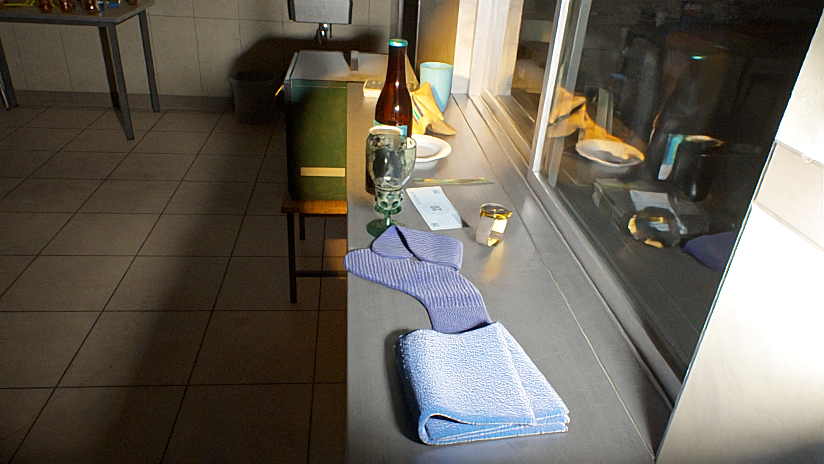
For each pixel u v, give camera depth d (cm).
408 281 80.7
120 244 261.6
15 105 412.7
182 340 207.5
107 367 193.5
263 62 423.2
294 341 210.8
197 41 412.4
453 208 103.2
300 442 171.3
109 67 415.5
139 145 365.7
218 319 219.1
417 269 83.1
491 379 62.3
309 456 167.2
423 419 55.1
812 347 38.2
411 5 344.5
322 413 181.7
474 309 76.2
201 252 259.8
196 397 184.3
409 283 80.4
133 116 412.5
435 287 80.1
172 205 297.6
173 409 179.4
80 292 228.6
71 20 336.5
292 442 171.2
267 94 405.2
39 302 221.5
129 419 175.0
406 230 90.5
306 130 201.6
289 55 422.5
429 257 85.2
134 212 288.6
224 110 436.4
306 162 207.2
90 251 255.0
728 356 46.5
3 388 182.7
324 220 293.4
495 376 62.7
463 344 67.3
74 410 176.7
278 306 228.5
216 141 379.8
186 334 210.5
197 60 418.5
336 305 231.4
